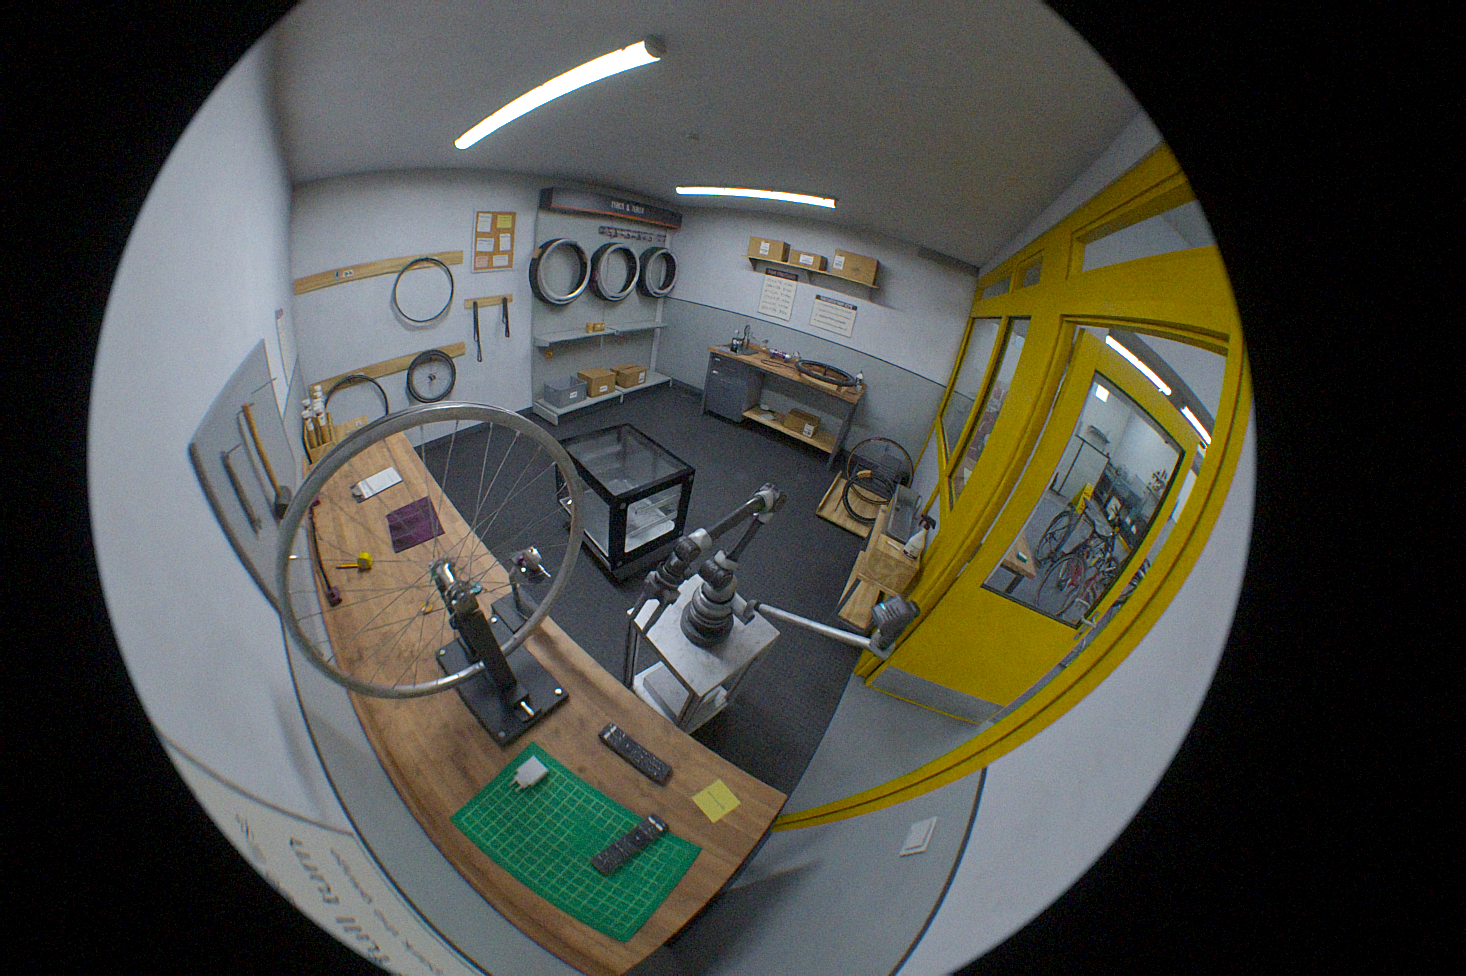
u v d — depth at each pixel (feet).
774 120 3.701
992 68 0.712
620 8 1.390
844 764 3.977
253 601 0.900
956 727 4.158
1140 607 0.463
